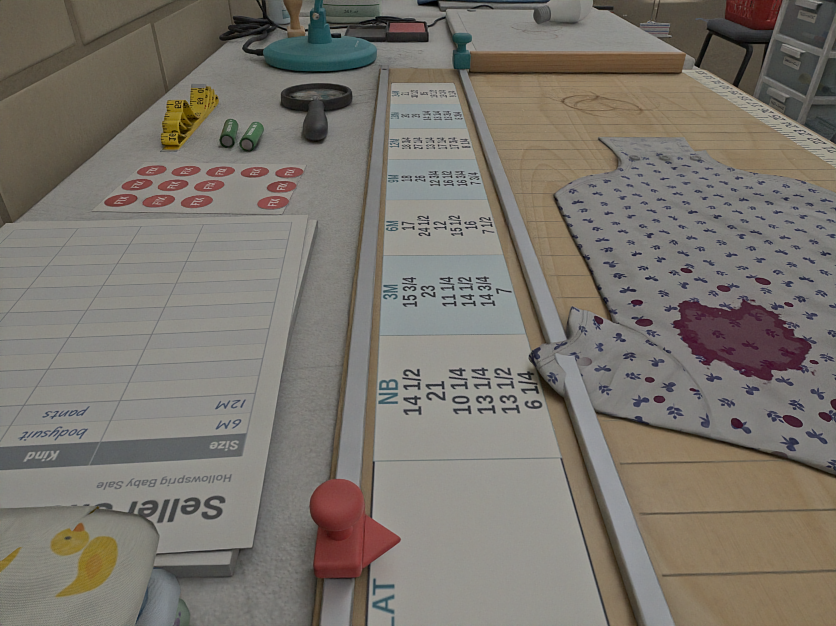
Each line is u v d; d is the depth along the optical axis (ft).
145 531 0.509
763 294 1.165
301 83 2.613
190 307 1.143
